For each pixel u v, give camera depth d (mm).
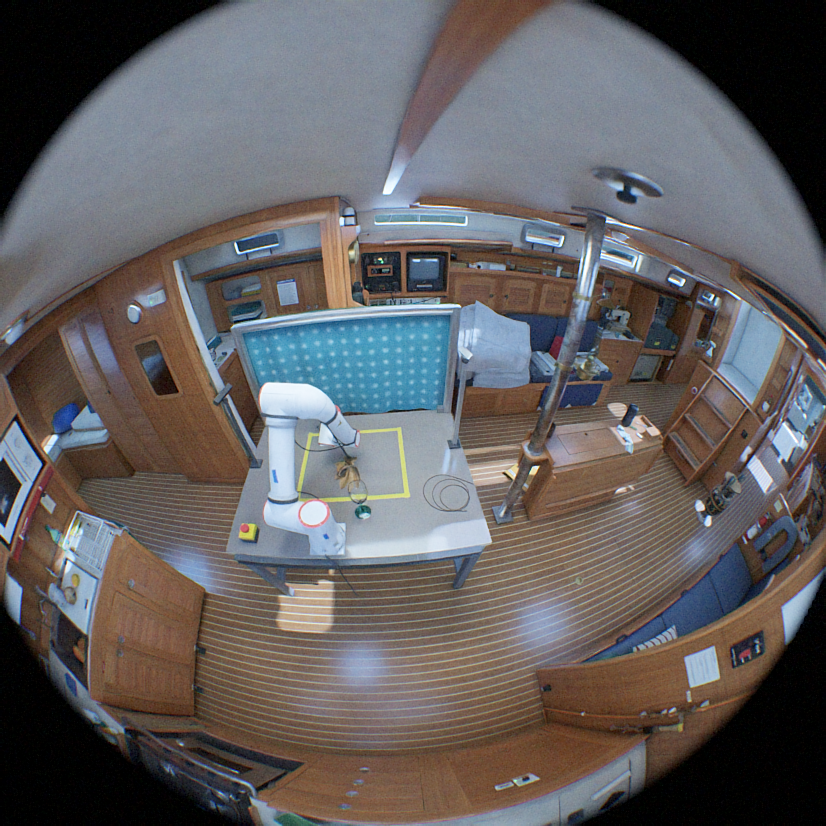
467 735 722
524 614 1312
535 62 54
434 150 321
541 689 835
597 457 1371
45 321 482
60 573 385
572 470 1353
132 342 1179
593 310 2755
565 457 1389
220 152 176
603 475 1466
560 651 1066
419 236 2107
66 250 139
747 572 619
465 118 177
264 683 916
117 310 1016
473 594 1459
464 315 2437
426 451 1401
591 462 1373
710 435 1670
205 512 1835
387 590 1498
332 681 1007
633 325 2993
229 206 600
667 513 1673
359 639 1238
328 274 1245
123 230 280
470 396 2620
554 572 1507
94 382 1342
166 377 1383
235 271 2399
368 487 1229
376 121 193
